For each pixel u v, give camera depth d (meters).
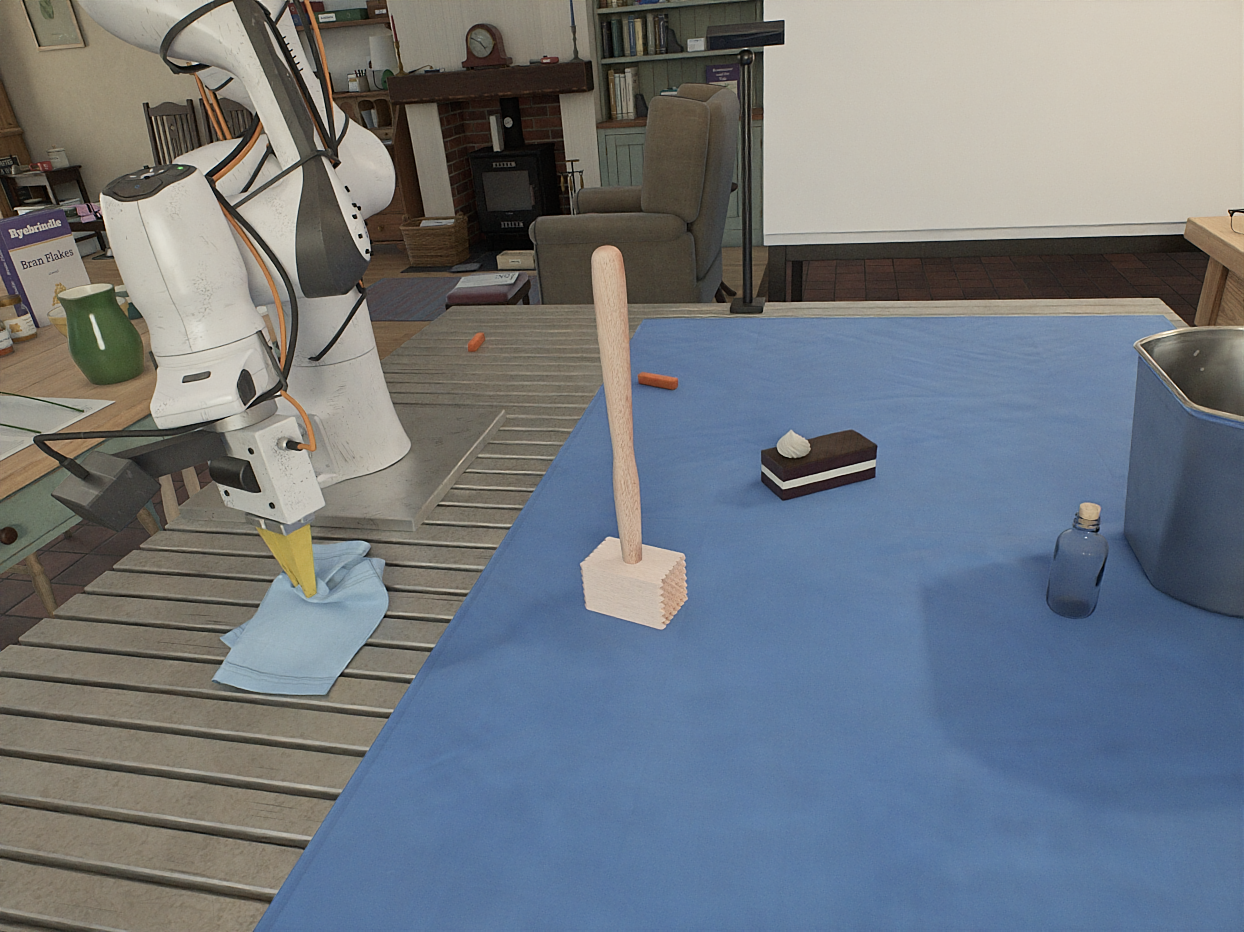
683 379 1.303
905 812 0.577
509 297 4.139
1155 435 0.742
